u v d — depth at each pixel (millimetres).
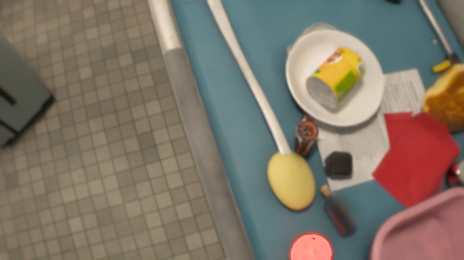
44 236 1151
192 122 545
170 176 1252
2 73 931
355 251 691
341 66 703
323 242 630
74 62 1337
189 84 562
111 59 1352
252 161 726
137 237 1184
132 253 1168
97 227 1181
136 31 1393
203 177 530
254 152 731
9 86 997
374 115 775
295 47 759
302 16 829
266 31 809
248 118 749
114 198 1213
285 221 698
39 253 1132
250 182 714
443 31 864
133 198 1220
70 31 1373
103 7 1414
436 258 693
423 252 695
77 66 1335
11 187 1184
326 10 841
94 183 1221
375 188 730
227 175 726
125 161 1252
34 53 1335
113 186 1224
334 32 779
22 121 1179
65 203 1192
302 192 675
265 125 748
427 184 706
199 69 772
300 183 676
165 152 1273
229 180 723
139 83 1335
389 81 802
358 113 748
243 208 702
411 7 874
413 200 724
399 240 699
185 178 1254
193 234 1204
